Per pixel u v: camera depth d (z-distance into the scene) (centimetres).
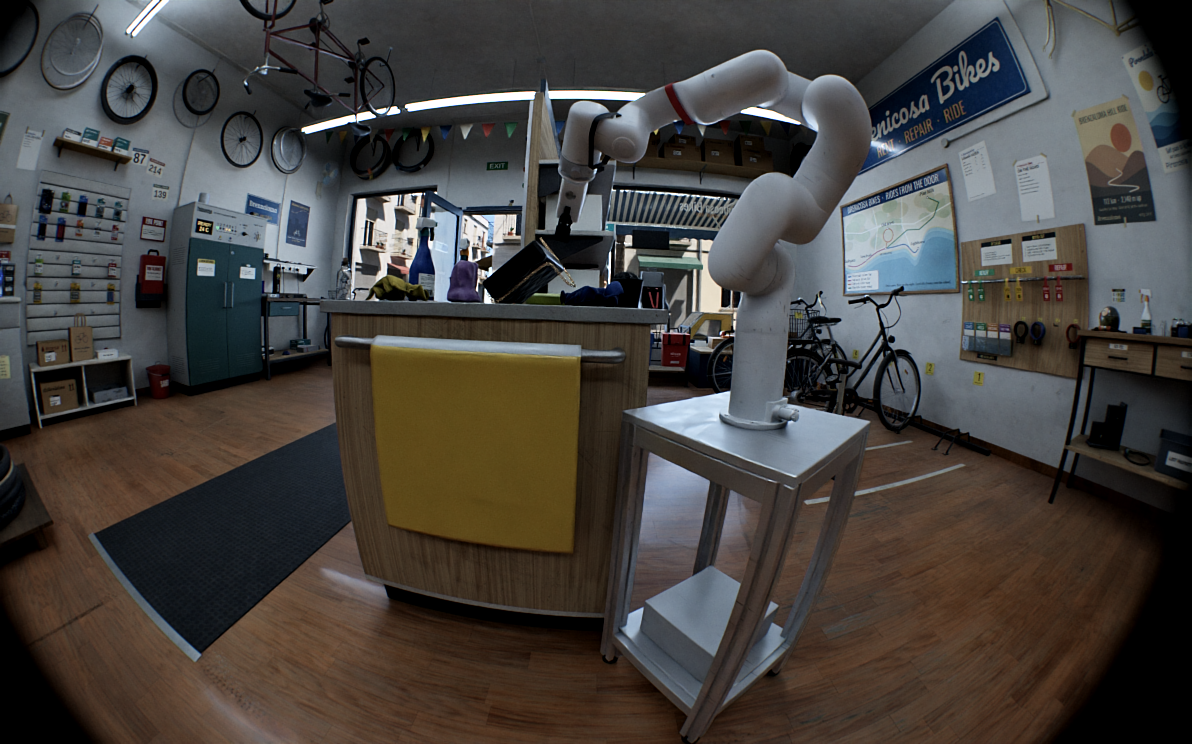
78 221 91.3
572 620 78.3
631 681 59.5
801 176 46.3
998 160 122.2
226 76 218.4
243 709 24.5
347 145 479.1
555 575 74.7
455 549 75.7
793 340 215.3
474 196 472.7
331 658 51.9
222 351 246.8
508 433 65.6
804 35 228.0
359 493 76.4
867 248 300.5
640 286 94.8
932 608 52.5
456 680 56.4
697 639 51.3
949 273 190.0
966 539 73.9
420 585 76.8
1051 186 79.8
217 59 196.3
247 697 28.3
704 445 48.4
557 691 56.6
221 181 257.4
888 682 36.6
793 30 226.2
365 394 75.1
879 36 188.9
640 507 64.5
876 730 25.0
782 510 36.3
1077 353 68.6
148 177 161.2
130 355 147.6
